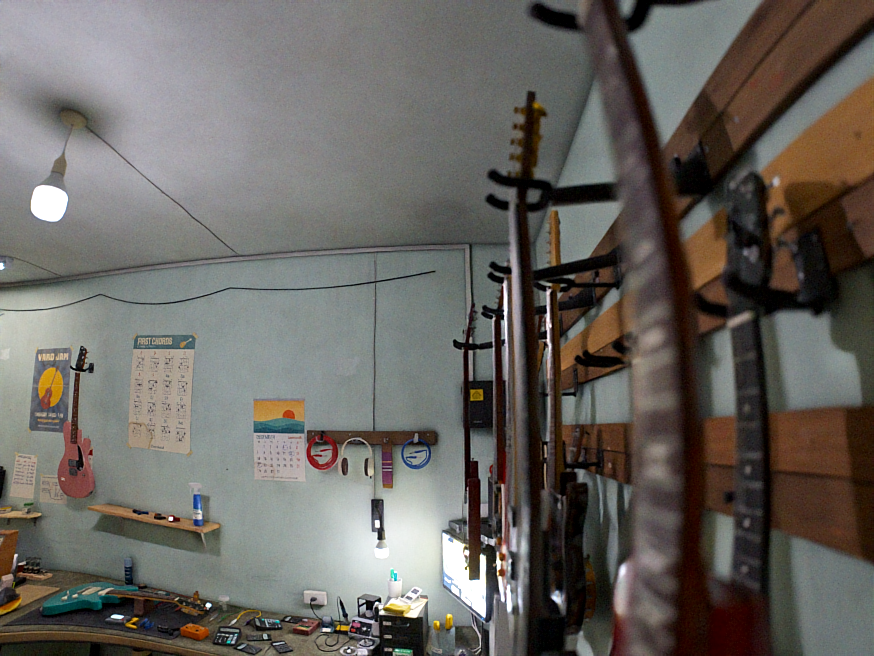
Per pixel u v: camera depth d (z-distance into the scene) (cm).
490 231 234.0
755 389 37.2
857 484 34.2
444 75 121.3
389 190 190.4
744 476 37.8
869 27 33.4
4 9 84.3
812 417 40.9
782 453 46.0
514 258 65.0
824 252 38.4
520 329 62.7
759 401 36.4
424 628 180.2
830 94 37.4
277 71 114.3
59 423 245.1
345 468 220.3
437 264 250.1
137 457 238.1
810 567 41.0
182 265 258.4
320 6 92.2
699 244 68.3
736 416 40.5
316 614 216.3
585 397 153.1
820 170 37.8
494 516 130.7
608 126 26.2
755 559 33.9
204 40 97.0
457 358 239.7
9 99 107.4
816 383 42.4
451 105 135.5
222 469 234.5
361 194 192.9
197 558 224.7
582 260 98.6
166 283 258.6
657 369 21.6
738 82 49.7
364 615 202.0
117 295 259.8
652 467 20.7
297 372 242.9
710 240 64.5
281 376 242.9
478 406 224.4
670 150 75.0
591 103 125.7
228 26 93.9
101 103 112.5
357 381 240.2
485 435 231.2
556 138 152.1
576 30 31.2
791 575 43.8
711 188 61.6
